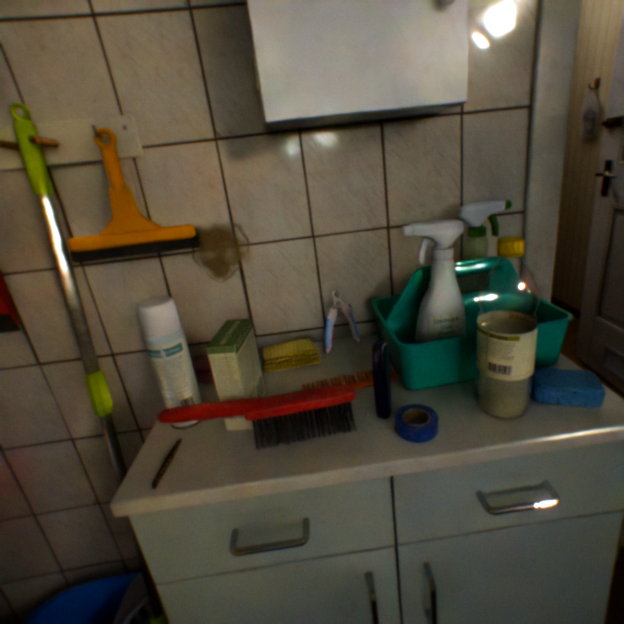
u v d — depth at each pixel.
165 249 0.700
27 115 0.630
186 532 0.518
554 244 0.812
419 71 0.570
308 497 0.516
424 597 0.608
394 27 0.548
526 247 0.808
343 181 0.744
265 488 0.489
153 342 0.548
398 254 0.804
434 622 0.572
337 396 0.546
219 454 0.540
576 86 2.349
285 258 0.785
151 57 0.647
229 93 0.676
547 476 0.543
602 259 1.838
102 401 0.731
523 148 0.753
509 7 0.670
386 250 0.798
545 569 0.610
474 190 0.772
